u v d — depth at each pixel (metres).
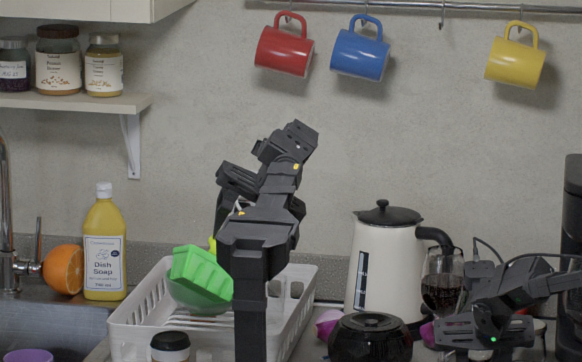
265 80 3.180
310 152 2.489
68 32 3.128
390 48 3.044
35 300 3.217
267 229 2.277
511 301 2.395
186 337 2.716
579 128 3.081
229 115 3.212
